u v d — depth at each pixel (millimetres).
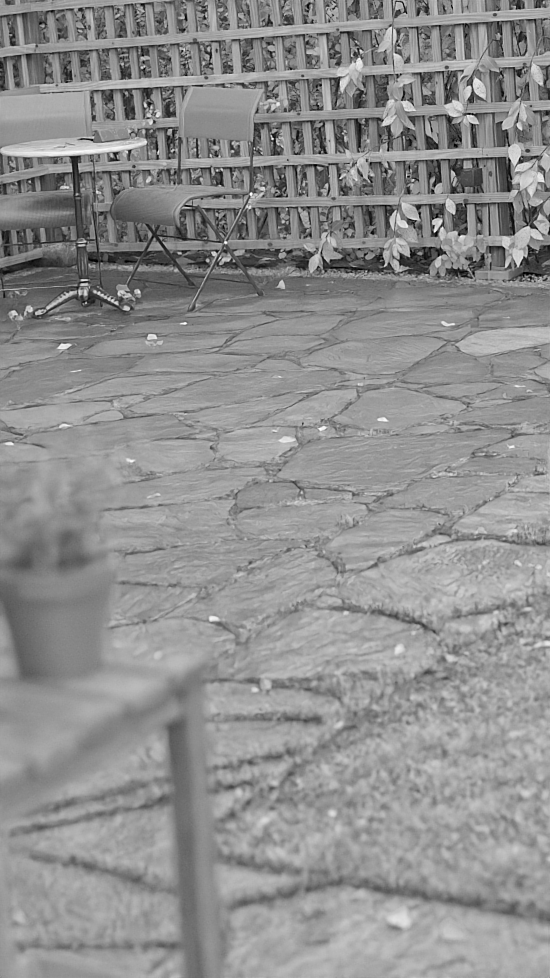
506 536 6123
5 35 11121
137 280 10255
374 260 11023
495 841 4152
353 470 6955
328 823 4247
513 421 7474
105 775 4582
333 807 4349
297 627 5459
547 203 10044
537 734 4642
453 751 4574
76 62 11225
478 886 3920
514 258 10086
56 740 2137
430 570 5859
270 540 6232
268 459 7163
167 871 4101
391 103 10245
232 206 10951
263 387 8245
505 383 8081
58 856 4180
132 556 6148
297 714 4840
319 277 10658
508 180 10438
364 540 6177
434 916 3856
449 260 10255
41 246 11455
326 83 10559
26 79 11283
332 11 10637
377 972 3661
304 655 5249
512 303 9668
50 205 10044
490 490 6623
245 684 5079
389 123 10247
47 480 2239
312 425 7594
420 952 3727
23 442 7580
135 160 12365
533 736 4626
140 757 4669
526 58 10011
